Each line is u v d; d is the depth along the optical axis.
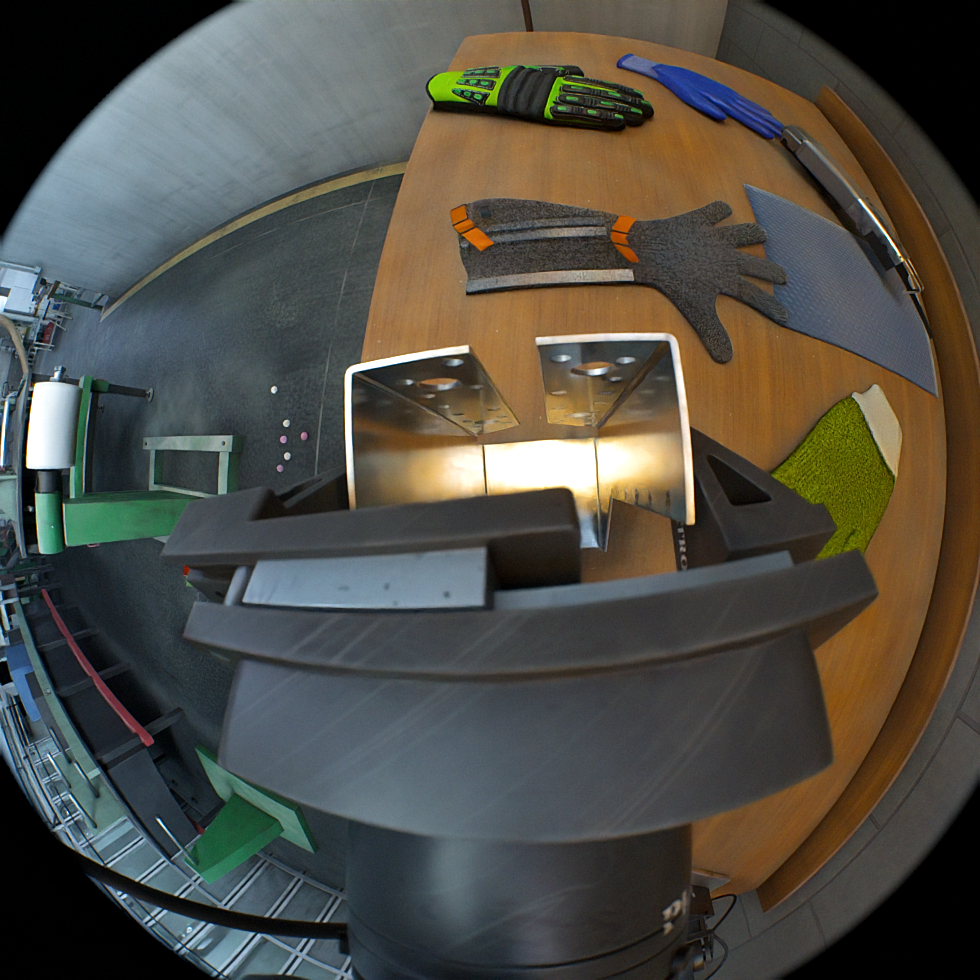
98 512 0.766
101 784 0.635
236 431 1.322
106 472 1.614
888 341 0.194
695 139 0.215
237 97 0.453
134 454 1.507
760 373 0.230
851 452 0.200
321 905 1.234
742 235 0.221
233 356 1.317
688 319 0.234
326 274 1.224
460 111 0.252
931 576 0.192
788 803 0.229
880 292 0.188
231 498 0.062
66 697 0.870
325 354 1.234
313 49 0.360
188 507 0.064
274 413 1.282
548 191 0.247
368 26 0.320
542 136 0.242
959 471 0.156
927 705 0.132
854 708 0.216
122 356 1.551
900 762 0.130
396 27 0.357
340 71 0.533
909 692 0.177
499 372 0.262
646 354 0.086
